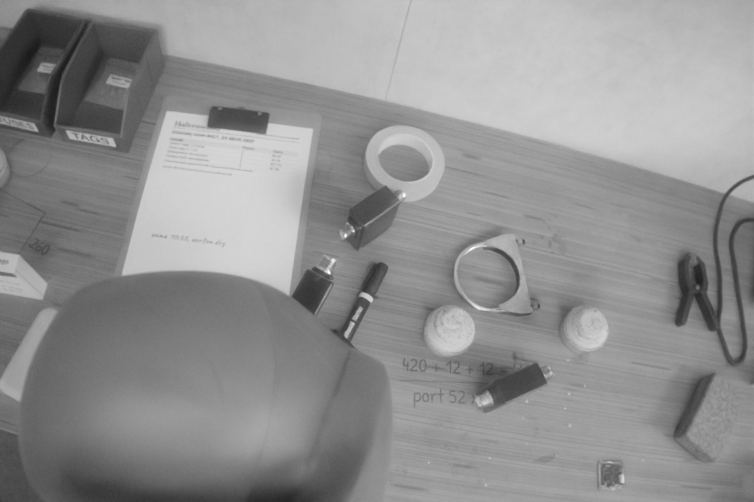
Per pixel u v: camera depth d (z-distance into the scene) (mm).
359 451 232
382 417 249
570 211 846
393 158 829
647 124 814
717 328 793
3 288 635
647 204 879
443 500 653
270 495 227
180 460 206
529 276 791
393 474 656
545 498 673
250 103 826
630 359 767
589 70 742
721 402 732
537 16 678
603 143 872
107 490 199
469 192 828
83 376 197
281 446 227
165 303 223
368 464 229
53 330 209
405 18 718
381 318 731
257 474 222
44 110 711
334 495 216
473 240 798
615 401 739
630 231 852
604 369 755
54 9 771
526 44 722
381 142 808
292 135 811
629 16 649
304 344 251
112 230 713
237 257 726
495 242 784
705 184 914
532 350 748
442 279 767
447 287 763
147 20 776
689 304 798
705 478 715
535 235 819
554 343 757
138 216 724
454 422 693
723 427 717
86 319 207
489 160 857
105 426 196
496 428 699
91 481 197
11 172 718
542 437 704
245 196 761
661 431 732
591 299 794
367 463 228
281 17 744
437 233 793
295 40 781
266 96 835
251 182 771
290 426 230
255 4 728
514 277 786
